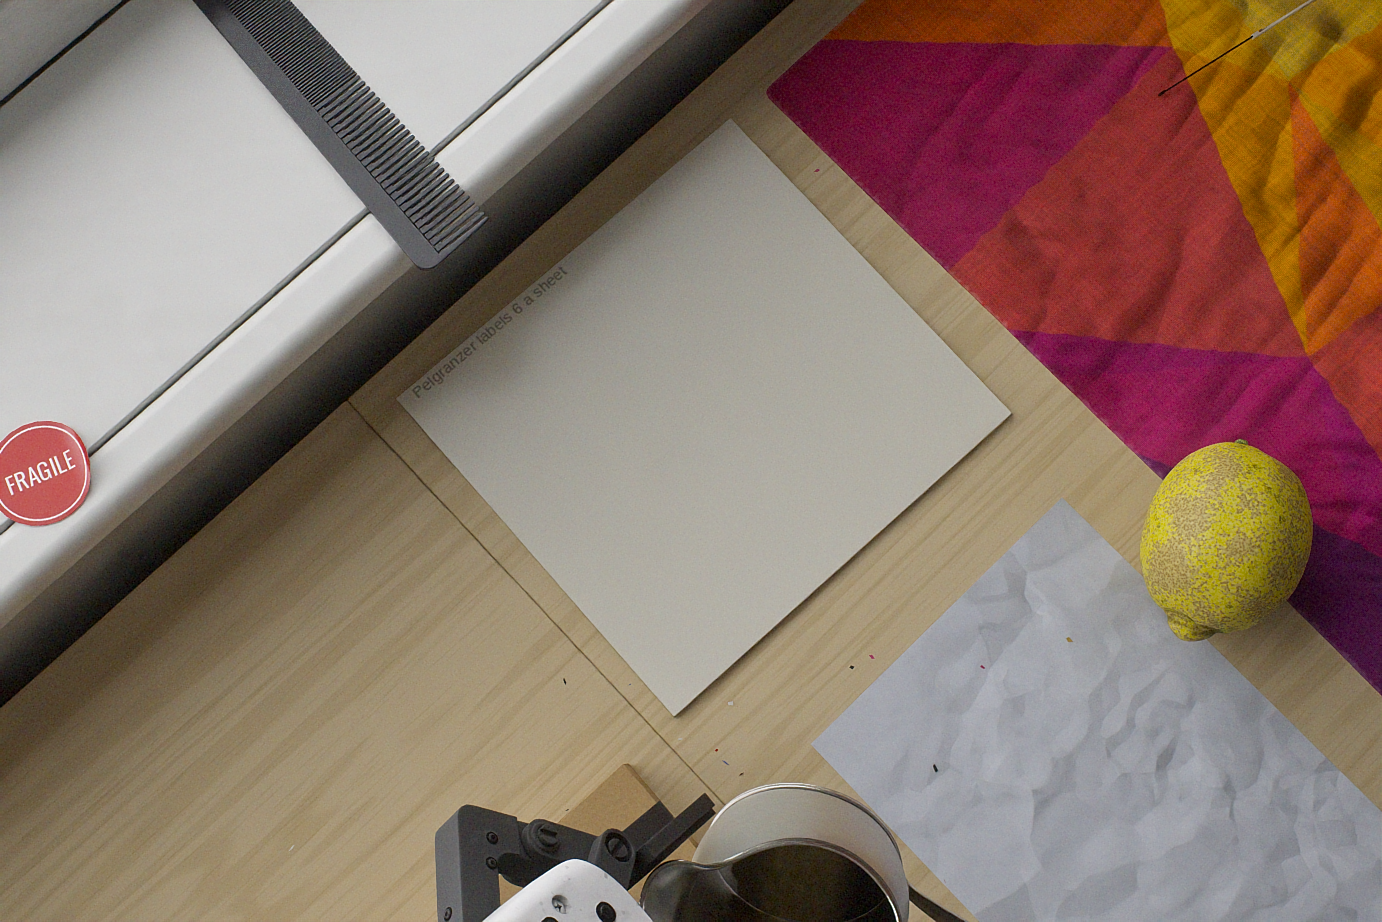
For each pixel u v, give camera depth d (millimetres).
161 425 654
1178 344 779
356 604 757
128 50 687
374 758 742
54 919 728
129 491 650
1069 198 795
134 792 740
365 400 777
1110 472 768
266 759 742
